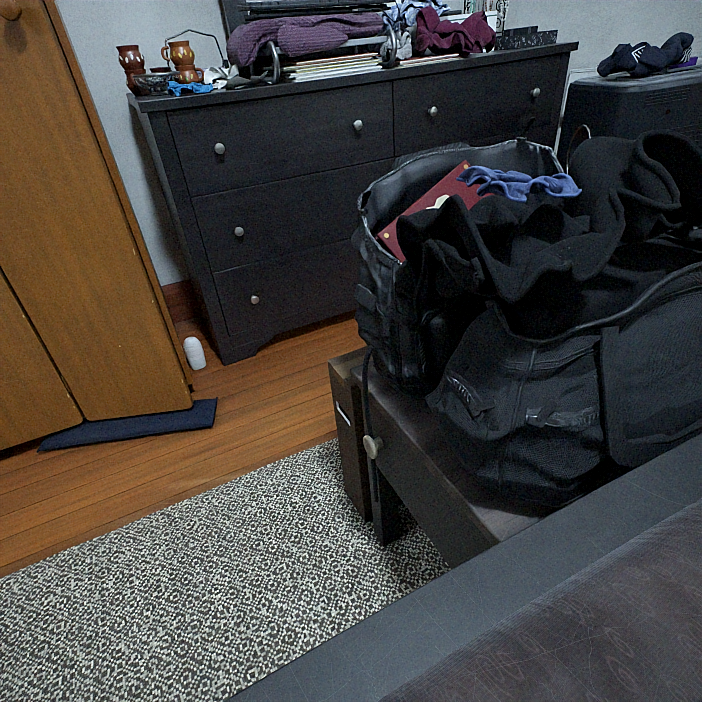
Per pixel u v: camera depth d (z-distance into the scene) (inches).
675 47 50.75
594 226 16.01
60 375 50.76
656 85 50.72
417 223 19.94
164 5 58.32
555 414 17.77
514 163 30.31
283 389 59.56
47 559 41.81
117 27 57.37
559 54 65.41
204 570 39.37
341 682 11.90
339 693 11.71
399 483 30.47
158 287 51.11
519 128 68.18
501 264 16.05
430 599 13.39
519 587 13.47
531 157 30.00
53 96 36.31
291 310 65.71
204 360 65.08
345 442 38.86
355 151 58.78
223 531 42.38
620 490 15.91
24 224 41.36
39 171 39.11
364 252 25.81
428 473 25.48
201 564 39.86
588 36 73.02
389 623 12.95
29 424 51.39
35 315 46.23
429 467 24.30
